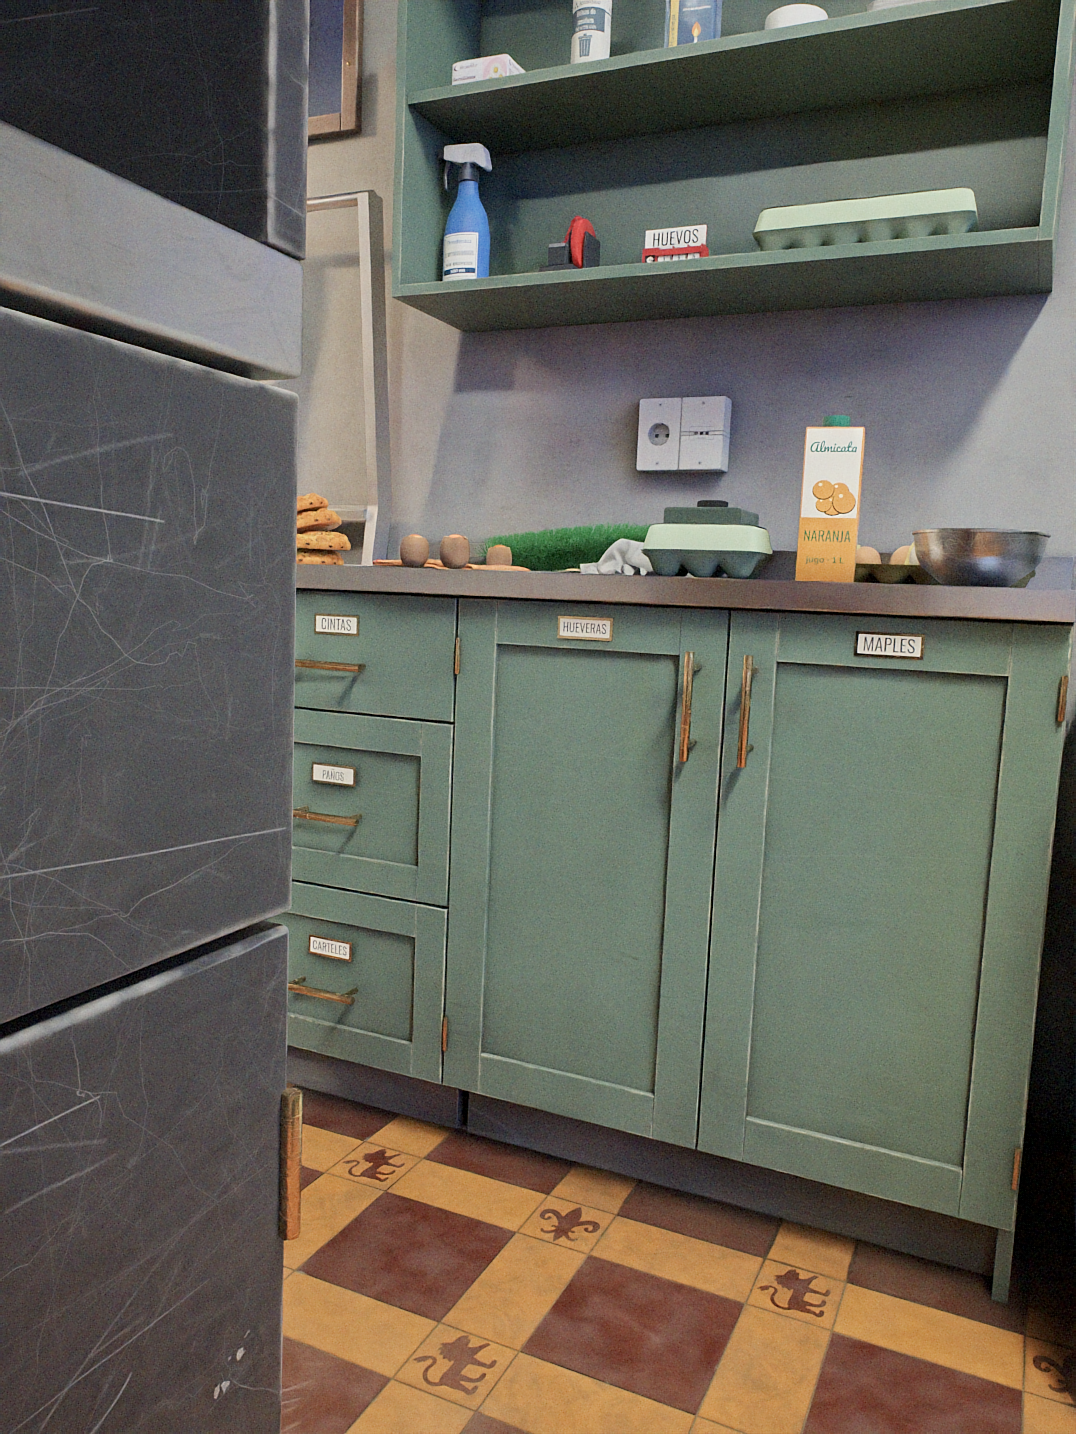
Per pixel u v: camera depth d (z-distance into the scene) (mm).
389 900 1614
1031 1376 1195
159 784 294
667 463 1877
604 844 1469
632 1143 1561
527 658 1492
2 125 235
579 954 1500
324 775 1640
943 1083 1312
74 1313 283
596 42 1739
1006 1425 1122
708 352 1872
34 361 247
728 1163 1502
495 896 1547
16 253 240
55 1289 277
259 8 309
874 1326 1266
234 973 329
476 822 1540
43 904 263
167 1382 318
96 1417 294
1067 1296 1335
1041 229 1417
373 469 2066
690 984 1427
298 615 1636
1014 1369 1205
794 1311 1286
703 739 1390
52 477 254
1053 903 1723
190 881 308
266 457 322
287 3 313
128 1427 305
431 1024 1603
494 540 1981
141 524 280
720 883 1398
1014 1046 1267
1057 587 1664
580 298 1787
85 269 257
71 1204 279
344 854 1649
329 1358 1176
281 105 314
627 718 1439
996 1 1422
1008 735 1239
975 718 1259
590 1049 1506
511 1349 1202
